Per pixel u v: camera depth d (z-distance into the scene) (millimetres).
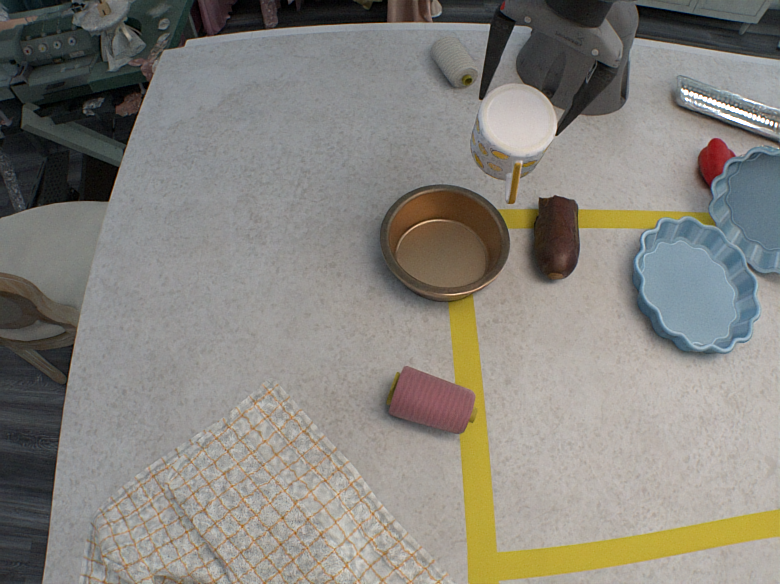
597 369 677
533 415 650
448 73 889
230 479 591
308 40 989
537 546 573
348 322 708
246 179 820
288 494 575
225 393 660
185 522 570
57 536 559
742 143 887
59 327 1170
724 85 971
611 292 730
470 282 734
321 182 816
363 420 647
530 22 381
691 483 600
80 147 1457
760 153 655
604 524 582
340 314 713
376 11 2465
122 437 627
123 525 559
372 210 791
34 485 1397
